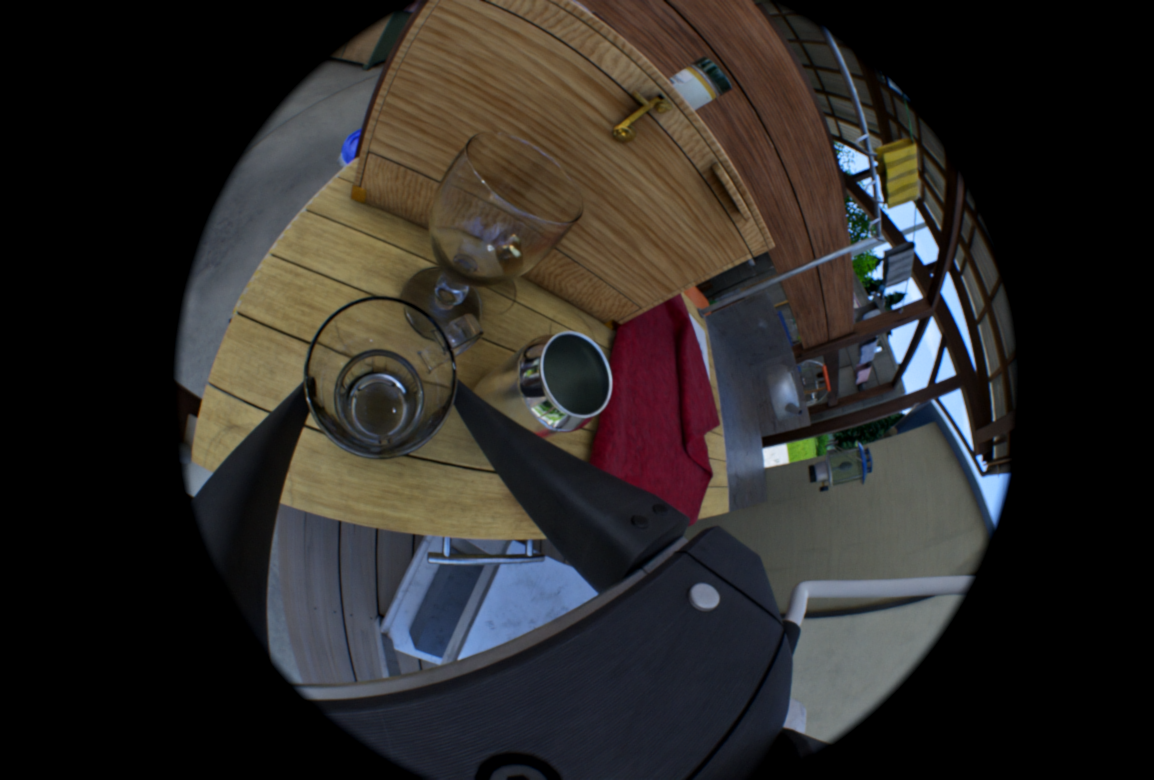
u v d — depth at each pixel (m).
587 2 0.129
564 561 1.029
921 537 0.402
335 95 0.472
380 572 0.546
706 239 0.241
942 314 1.049
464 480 0.203
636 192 0.201
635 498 0.069
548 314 0.320
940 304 1.063
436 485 0.185
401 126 0.116
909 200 0.278
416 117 0.114
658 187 0.194
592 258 0.276
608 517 0.061
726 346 0.842
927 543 0.370
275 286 0.108
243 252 0.322
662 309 0.541
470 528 0.193
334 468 0.131
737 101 0.275
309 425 0.124
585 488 0.070
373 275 0.180
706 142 0.148
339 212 0.153
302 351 0.127
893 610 0.356
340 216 0.154
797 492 0.877
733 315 0.741
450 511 0.186
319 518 0.466
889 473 0.600
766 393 0.942
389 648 0.345
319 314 0.140
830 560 0.671
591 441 0.315
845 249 0.424
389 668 0.269
